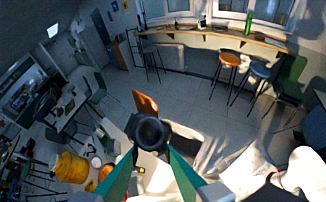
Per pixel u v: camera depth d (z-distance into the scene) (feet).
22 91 9.776
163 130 0.339
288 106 3.414
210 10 3.645
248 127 3.803
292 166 0.474
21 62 6.802
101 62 12.003
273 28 2.339
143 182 1.744
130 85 8.163
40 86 8.341
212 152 3.720
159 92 6.836
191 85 6.581
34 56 9.061
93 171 2.005
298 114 2.864
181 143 2.622
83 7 7.773
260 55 3.394
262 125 3.559
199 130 4.538
